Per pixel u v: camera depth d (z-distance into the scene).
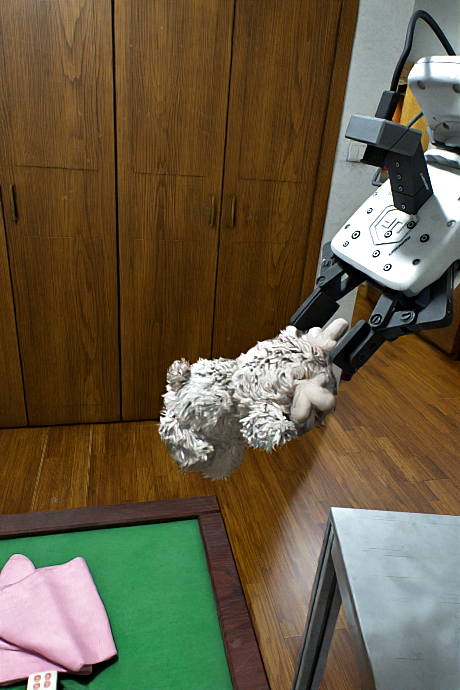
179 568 0.665
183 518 0.746
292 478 2.012
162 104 1.748
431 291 0.340
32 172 1.753
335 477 2.039
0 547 0.675
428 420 2.525
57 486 1.863
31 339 2.019
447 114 0.337
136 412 2.281
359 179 2.028
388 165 0.347
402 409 2.610
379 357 3.227
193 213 1.942
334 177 2.001
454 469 2.153
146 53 1.670
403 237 0.351
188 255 2.008
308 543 1.695
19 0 1.534
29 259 1.877
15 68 1.607
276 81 1.797
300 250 2.111
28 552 0.671
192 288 2.074
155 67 1.694
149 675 0.533
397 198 0.359
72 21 1.586
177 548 0.697
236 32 1.704
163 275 2.022
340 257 0.392
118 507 0.746
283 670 1.284
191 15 1.651
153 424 2.301
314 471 2.065
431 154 0.355
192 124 1.798
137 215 1.898
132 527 0.727
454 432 2.436
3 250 1.845
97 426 2.251
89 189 1.819
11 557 0.652
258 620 1.411
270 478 2.002
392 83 0.308
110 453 2.074
